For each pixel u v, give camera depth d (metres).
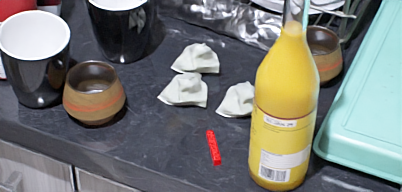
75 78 0.958
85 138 0.934
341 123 0.892
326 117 0.936
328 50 1.025
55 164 1.009
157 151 0.919
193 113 0.966
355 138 0.874
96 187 1.002
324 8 1.075
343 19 1.023
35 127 0.947
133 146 0.924
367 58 0.977
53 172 1.023
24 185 1.075
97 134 0.939
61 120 0.956
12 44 0.955
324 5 1.074
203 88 0.981
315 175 0.892
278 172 0.846
